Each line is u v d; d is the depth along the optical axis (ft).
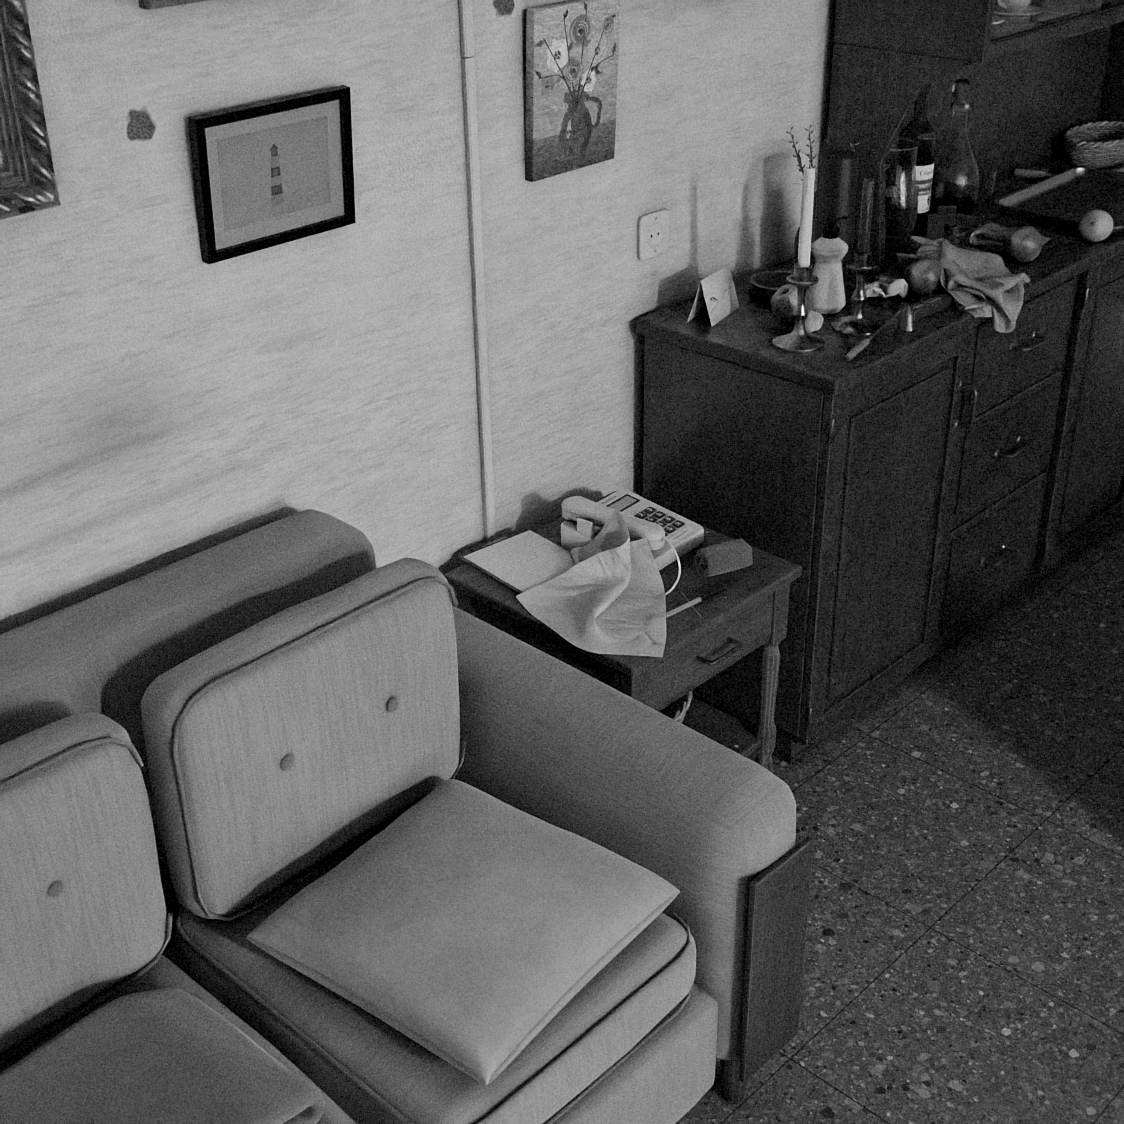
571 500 8.637
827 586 9.008
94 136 6.286
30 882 5.675
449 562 8.753
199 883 6.378
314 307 7.419
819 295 9.071
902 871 8.929
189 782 6.161
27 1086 5.492
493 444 8.688
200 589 6.788
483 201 7.999
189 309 6.902
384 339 7.819
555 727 7.048
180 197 6.675
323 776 6.640
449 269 7.985
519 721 7.184
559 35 7.862
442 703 7.104
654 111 8.735
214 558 7.027
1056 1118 7.343
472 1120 5.753
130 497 7.011
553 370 8.850
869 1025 7.885
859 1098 7.471
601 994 6.269
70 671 6.310
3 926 5.647
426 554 8.589
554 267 8.564
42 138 5.967
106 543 7.000
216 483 7.344
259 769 6.351
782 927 6.752
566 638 7.883
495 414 8.616
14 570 6.697
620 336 9.190
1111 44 12.264
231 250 6.891
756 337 8.813
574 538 8.591
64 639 6.424
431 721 7.082
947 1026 7.869
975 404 9.363
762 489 8.957
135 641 6.504
